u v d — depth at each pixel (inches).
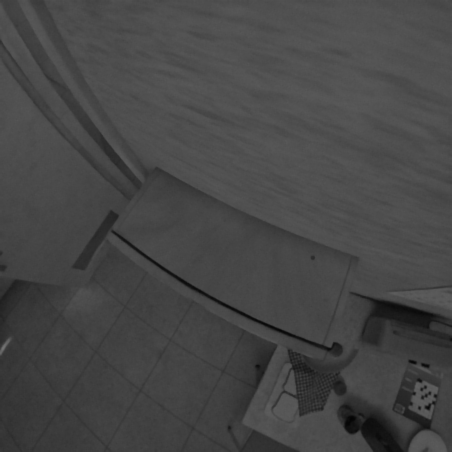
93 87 10.92
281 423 21.74
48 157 40.80
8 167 32.14
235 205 13.07
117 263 63.06
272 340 8.46
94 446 26.69
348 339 18.73
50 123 39.97
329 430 20.37
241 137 7.26
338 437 19.47
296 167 7.05
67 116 45.40
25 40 47.01
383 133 4.56
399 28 3.05
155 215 13.01
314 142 5.83
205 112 7.21
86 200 53.61
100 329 47.93
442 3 2.49
